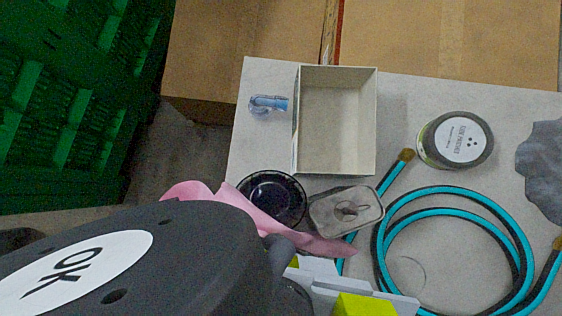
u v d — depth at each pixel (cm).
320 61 90.5
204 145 130.6
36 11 61.7
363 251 40.2
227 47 90.2
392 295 19.2
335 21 70.5
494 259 40.7
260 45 90.6
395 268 40.2
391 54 61.5
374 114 34.6
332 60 68.9
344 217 29.9
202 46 90.0
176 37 89.9
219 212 5.8
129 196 128.1
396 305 19.0
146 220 6.4
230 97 89.2
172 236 5.1
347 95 41.4
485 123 38.0
